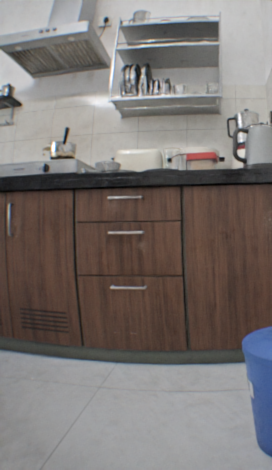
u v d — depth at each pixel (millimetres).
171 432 739
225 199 1321
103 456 609
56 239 1243
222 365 1258
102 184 1264
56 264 1231
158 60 1840
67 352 1221
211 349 1246
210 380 1108
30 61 1665
